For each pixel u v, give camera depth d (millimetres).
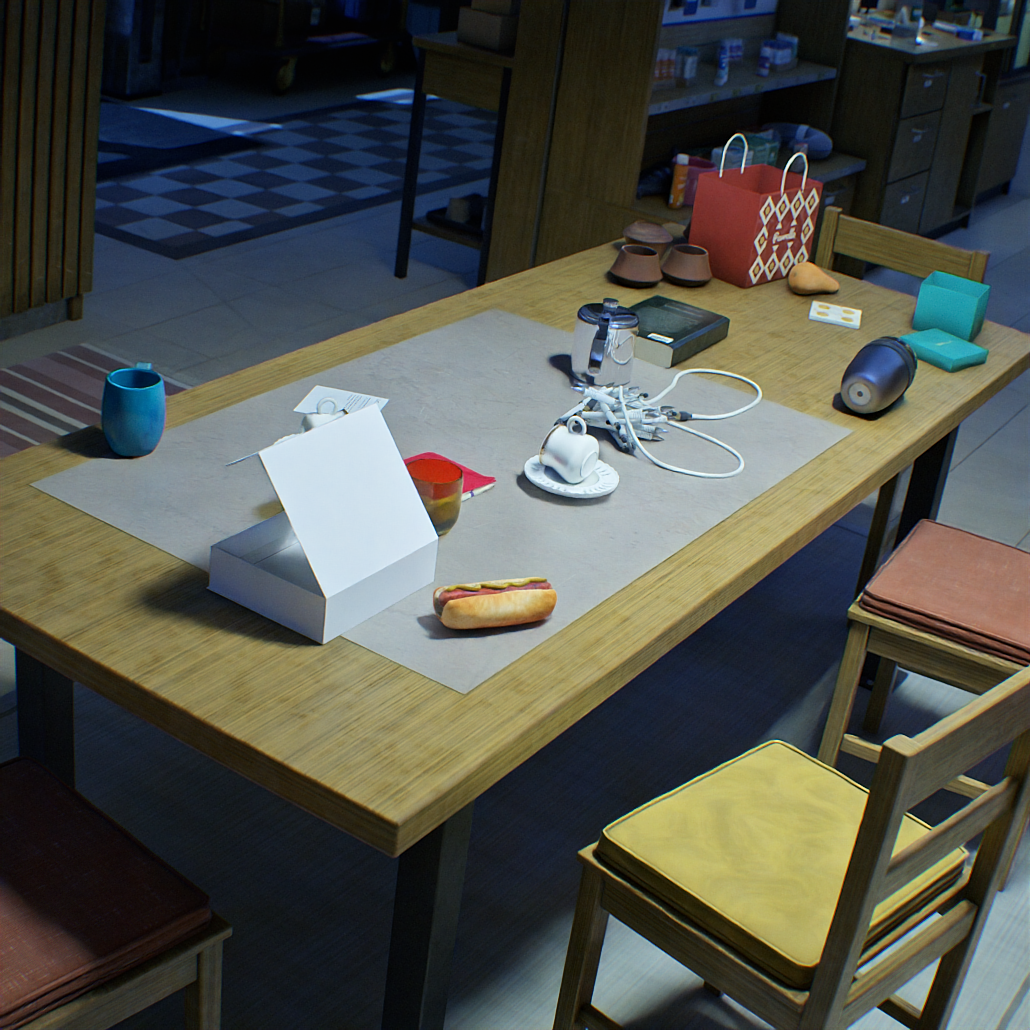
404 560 1998
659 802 2189
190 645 1868
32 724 2303
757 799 2210
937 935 2076
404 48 8652
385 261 5682
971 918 2141
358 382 2633
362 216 6143
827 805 2211
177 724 1764
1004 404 5200
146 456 2295
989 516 4382
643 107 4805
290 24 7954
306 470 1915
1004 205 7776
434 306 3008
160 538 2085
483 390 2668
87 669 1824
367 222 6081
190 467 2281
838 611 3773
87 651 1826
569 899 2730
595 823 2932
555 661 1940
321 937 2563
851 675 2873
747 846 2112
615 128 4879
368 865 2744
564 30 4879
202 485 2235
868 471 2573
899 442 2701
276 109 7588
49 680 2267
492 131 7667
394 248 5831
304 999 2429
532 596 1985
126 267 5323
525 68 4963
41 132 4392
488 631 1982
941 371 3054
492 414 2583
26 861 1894
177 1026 2336
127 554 2038
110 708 3054
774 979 1942
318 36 8038
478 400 2627
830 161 5917
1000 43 6644
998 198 7895
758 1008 1974
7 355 4538
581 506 2325
